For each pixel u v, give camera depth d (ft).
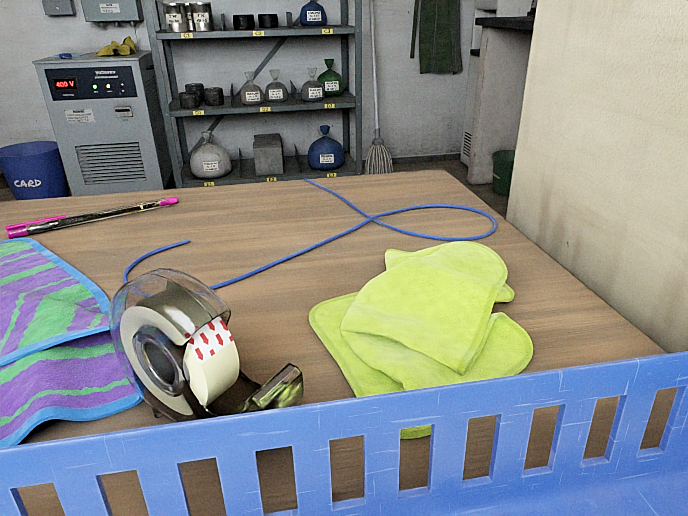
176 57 8.764
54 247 1.351
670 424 0.619
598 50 1.083
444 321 0.909
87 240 1.387
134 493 0.663
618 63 1.028
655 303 0.992
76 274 1.192
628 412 0.590
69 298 1.094
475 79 9.213
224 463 0.513
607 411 0.778
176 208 1.594
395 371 0.781
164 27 8.508
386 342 0.906
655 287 0.988
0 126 8.772
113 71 7.516
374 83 8.873
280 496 0.654
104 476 0.688
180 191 1.739
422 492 0.589
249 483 0.531
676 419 0.611
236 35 7.601
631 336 0.948
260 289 1.131
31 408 0.758
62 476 0.484
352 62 9.322
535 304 1.054
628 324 0.983
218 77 9.033
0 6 7.983
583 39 1.128
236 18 7.665
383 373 0.856
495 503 0.614
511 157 8.831
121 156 8.116
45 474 0.479
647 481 0.645
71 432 0.760
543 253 1.264
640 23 0.960
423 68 9.559
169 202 1.600
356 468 0.691
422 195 1.658
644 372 0.567
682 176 0.898
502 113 8.567
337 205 1.591
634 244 1.033
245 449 0.510
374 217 1.455
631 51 0.989
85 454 0.478
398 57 9.427
